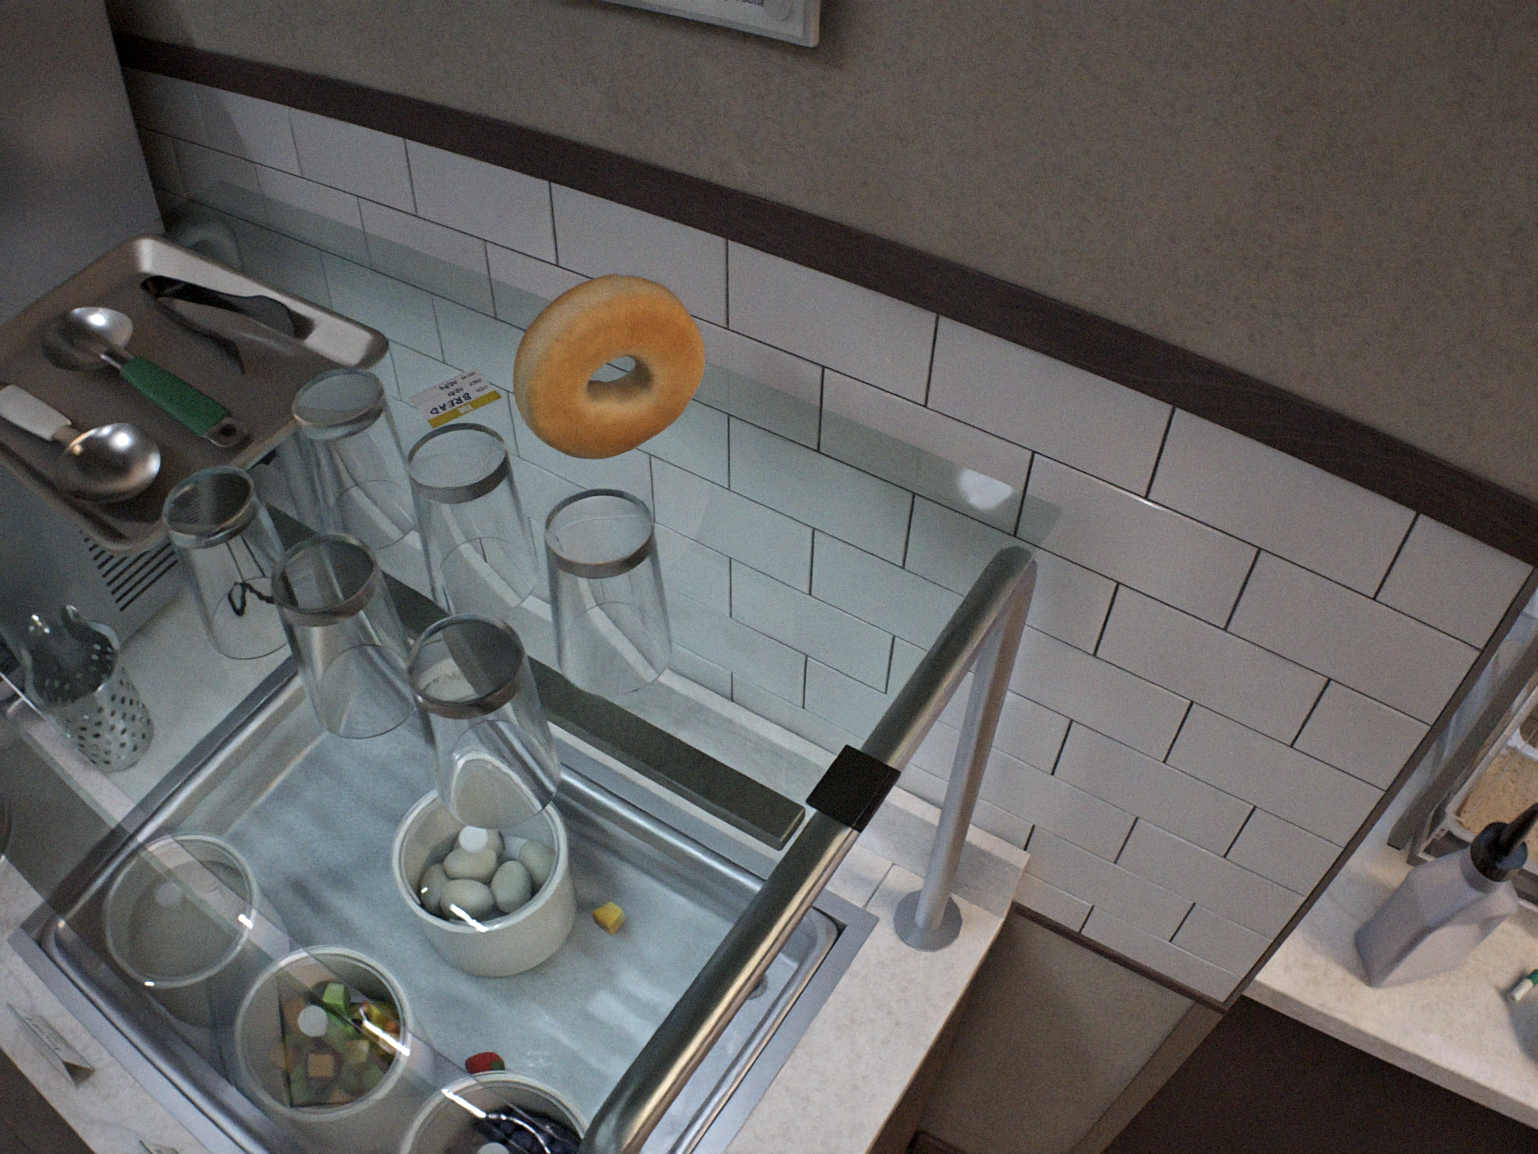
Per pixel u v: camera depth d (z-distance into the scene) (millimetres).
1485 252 500
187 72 965
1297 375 606
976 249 670
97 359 784
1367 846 1137
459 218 900
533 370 646
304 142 944
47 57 858
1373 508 629
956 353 728
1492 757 942
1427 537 619
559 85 755
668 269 816
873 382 782
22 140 876
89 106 923
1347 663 707
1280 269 573
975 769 872
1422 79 466
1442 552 619
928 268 693
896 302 728
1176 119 552
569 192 817
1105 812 938
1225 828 869
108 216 1001
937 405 764
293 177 986
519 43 748
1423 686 683
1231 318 607
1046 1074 1307
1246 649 749
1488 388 543
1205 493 691
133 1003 1069
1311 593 691
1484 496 577
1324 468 628
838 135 669
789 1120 951
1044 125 595
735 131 706
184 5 909
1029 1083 1347
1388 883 1106
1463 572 618
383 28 804
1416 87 470
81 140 933
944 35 590
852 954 1057
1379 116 490
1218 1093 1273
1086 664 841
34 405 733
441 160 867
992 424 749
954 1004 1029
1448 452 579
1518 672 918
